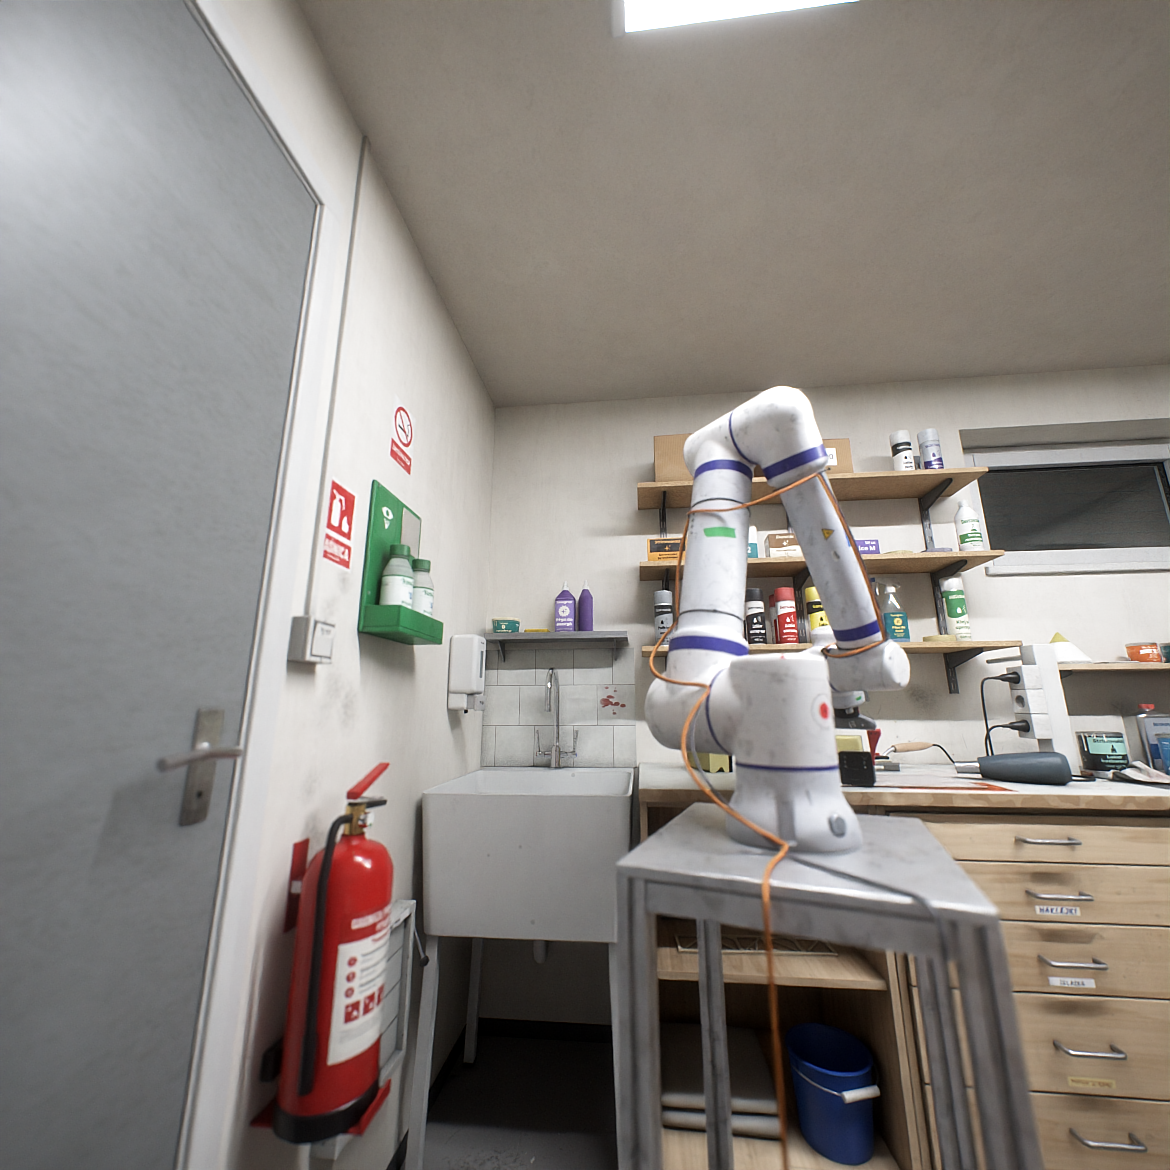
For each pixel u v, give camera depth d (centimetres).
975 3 97.6
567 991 173.4
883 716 182.7
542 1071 155.7
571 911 125.8
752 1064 135.6
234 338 79.4
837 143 121.5
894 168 127.2
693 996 167.4
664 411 218.9
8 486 50.4
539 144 121.4
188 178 72.0
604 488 213.7
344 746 105.4
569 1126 135.4
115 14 62.4
